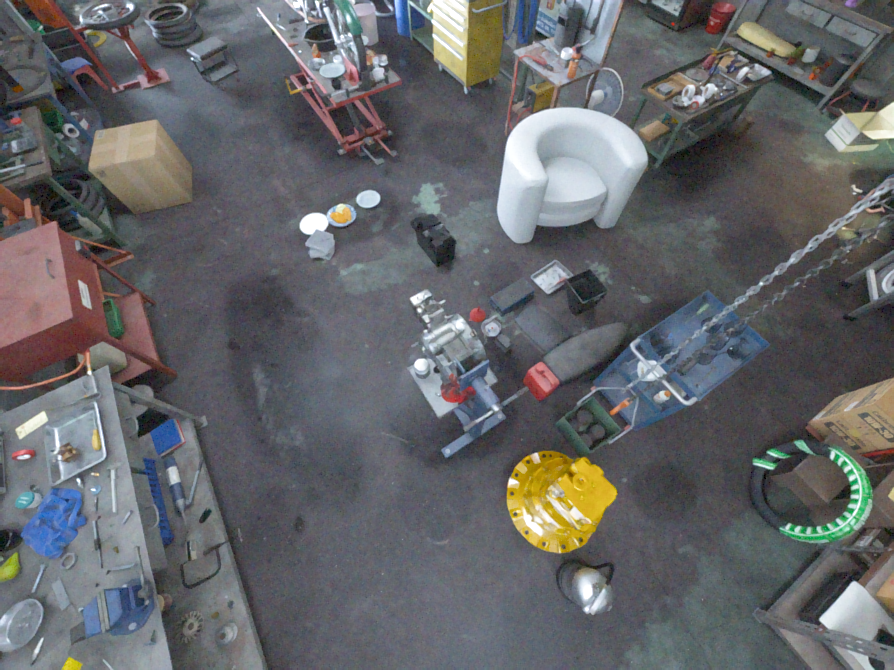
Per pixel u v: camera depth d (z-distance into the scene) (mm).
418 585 2117
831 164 3757
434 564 2165
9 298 1984
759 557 2174
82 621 1285
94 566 1443
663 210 3470
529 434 2511
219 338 2861
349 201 3541
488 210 3479
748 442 2481
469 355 1664
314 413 2585
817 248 3251
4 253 2128
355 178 3689
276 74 4558
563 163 3185
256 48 4844
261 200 3552
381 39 4937
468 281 3102
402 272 3148
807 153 3837
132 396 1983
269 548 2206
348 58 3224
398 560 2175
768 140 3936
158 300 3026
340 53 3225
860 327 2884
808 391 2644
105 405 1743
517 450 2463
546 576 2135
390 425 2543
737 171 3714
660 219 3418
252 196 3578
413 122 4104
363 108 4162
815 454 2162
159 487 2188
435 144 3928
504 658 1966
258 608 2071
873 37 3606
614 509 2296
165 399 2560
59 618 1368
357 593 2101
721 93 3385
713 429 2522
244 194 3591
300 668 1950
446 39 4081
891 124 3685
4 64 3141
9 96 2916
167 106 4261
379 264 3189
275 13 3809
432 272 3147
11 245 2156
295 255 3238
